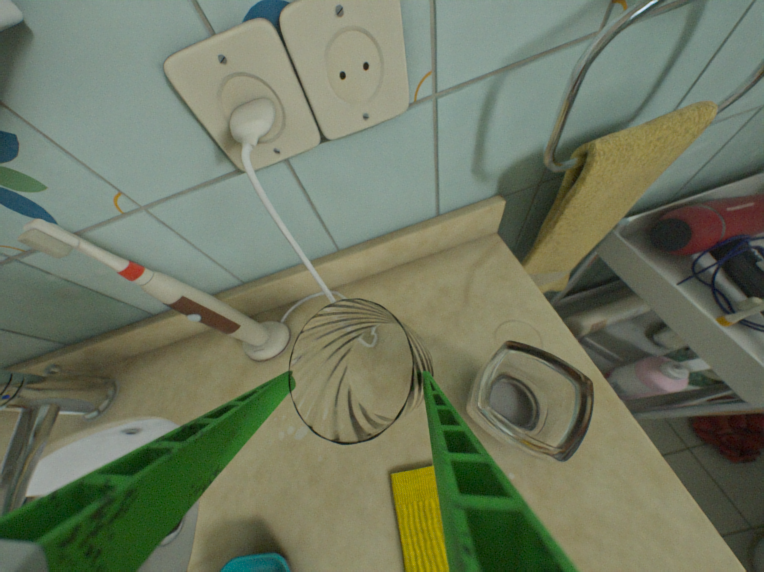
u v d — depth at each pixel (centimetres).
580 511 20.6
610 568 18.7
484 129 25.0
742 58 25.4
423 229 32.6
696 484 75.2
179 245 27.6
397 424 26.9
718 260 37.1
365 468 25.5
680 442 80.5
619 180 25.6
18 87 15.4
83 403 34.5
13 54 14.4
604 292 71.9
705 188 43.9
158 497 7.1
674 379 45.2
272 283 34.0
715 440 76.3
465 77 20.9
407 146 24.6
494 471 6.4
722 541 18.2
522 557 5.3
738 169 41.6
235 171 22.8
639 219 42.6
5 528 5.4
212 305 25.5
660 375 46.5
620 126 28.7
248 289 34.3
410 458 25.1
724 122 32.1
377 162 25.2
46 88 15.7
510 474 22.7
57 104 16.4
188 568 24.6
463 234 35.2
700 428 79.4
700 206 37.1
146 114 17.9
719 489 73.6
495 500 5.6
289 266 34.6
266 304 37.6
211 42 15.3
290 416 30.0
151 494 6.9
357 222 31.0
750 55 25.4
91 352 36.9
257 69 16.7
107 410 36.5
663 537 18.9
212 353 37.5
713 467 76.1
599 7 19.2
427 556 20.9
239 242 29.2
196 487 8.4
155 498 7.0
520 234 42.1
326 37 16.2
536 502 21.4
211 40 15.2
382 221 31.9
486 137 25.8
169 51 15.7
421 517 22.2
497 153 27.7
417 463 24.8
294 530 24.3
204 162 21.4
